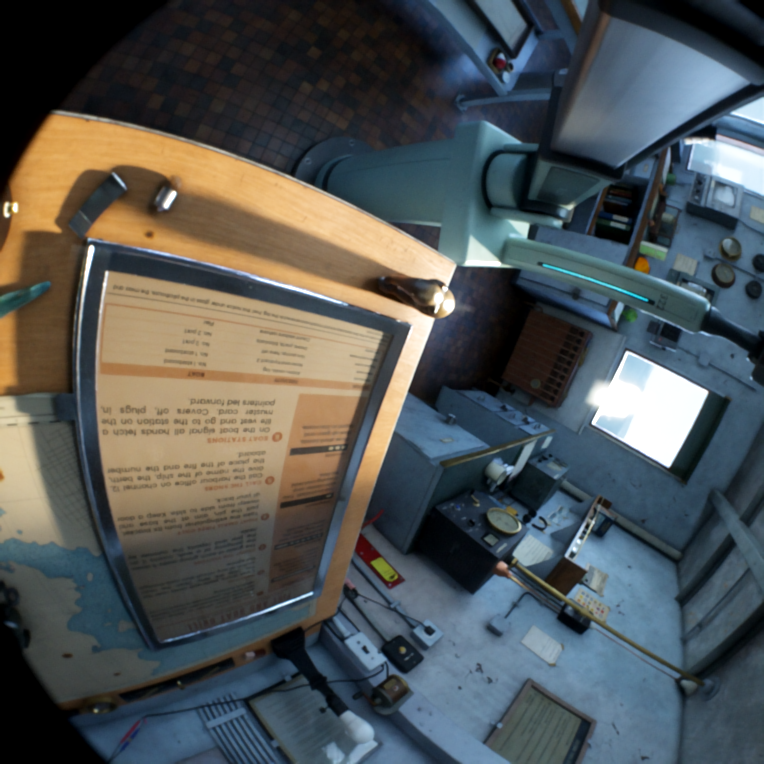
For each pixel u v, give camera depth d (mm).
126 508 201
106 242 111
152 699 257
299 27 463
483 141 485
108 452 174
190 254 183
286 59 540
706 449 1854
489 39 733
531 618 1096
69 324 116
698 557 1591
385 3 544
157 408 208
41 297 85
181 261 170
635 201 1966
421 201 683
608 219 1927
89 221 95
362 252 320
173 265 167
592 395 2411
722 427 1777
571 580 1211
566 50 1291
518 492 2016
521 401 2795
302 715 467
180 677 315
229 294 222
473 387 2735
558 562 1287
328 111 798
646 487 2140
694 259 1823
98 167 80
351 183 806
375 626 832
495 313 2451
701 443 1860
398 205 750
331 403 388
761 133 1096
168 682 288
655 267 2032
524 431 2006
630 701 718
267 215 219
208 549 311
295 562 470
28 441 98
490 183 542
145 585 235
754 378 390
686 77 60
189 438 248
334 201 261
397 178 679
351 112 861
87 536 163
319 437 397
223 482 301
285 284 258
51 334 103
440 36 804
